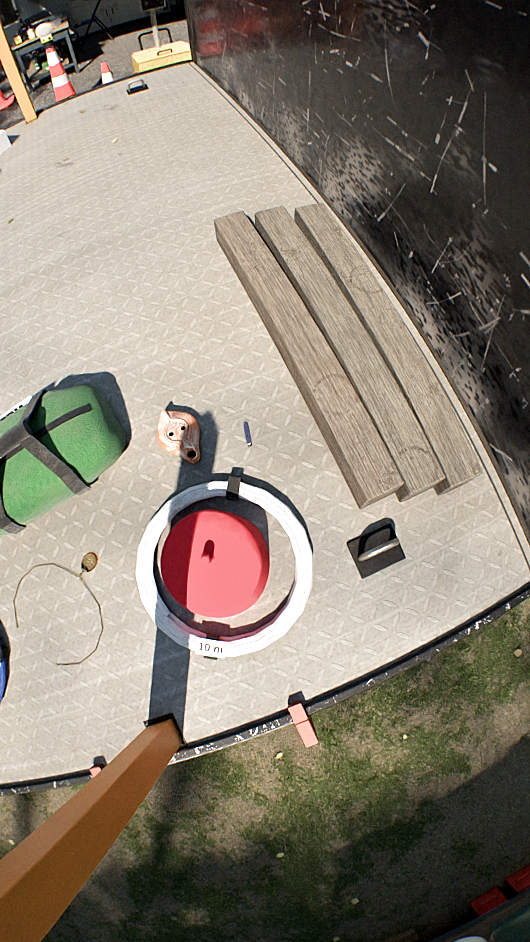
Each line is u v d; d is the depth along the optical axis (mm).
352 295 810
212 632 721
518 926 973
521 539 761
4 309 903
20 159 1105
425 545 760
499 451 777
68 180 1040
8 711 667
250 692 694
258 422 818
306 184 1004
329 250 842
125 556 753
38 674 691
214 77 1214
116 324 879
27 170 1077
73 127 1147
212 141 1071
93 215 983
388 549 753
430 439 733
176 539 675
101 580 741
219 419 820
